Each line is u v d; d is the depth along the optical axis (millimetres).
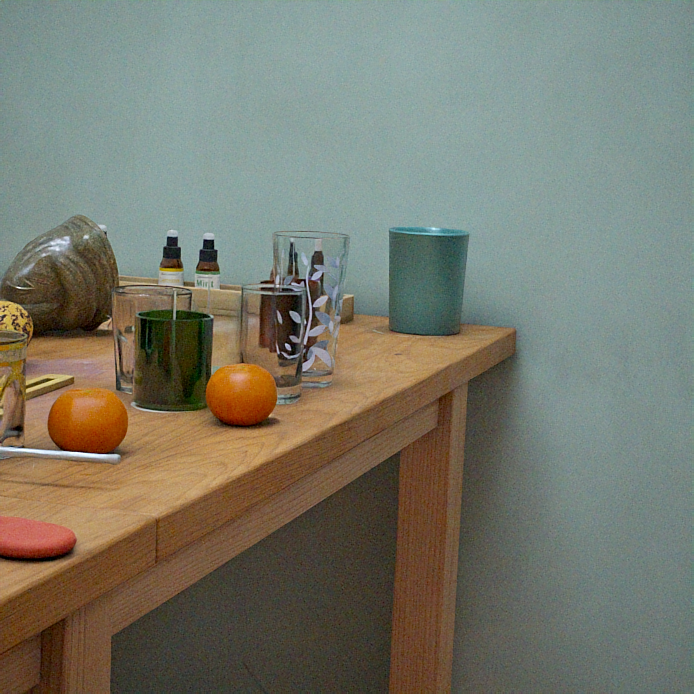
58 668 1132
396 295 2078
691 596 2166
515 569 2240
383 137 2223
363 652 2329
